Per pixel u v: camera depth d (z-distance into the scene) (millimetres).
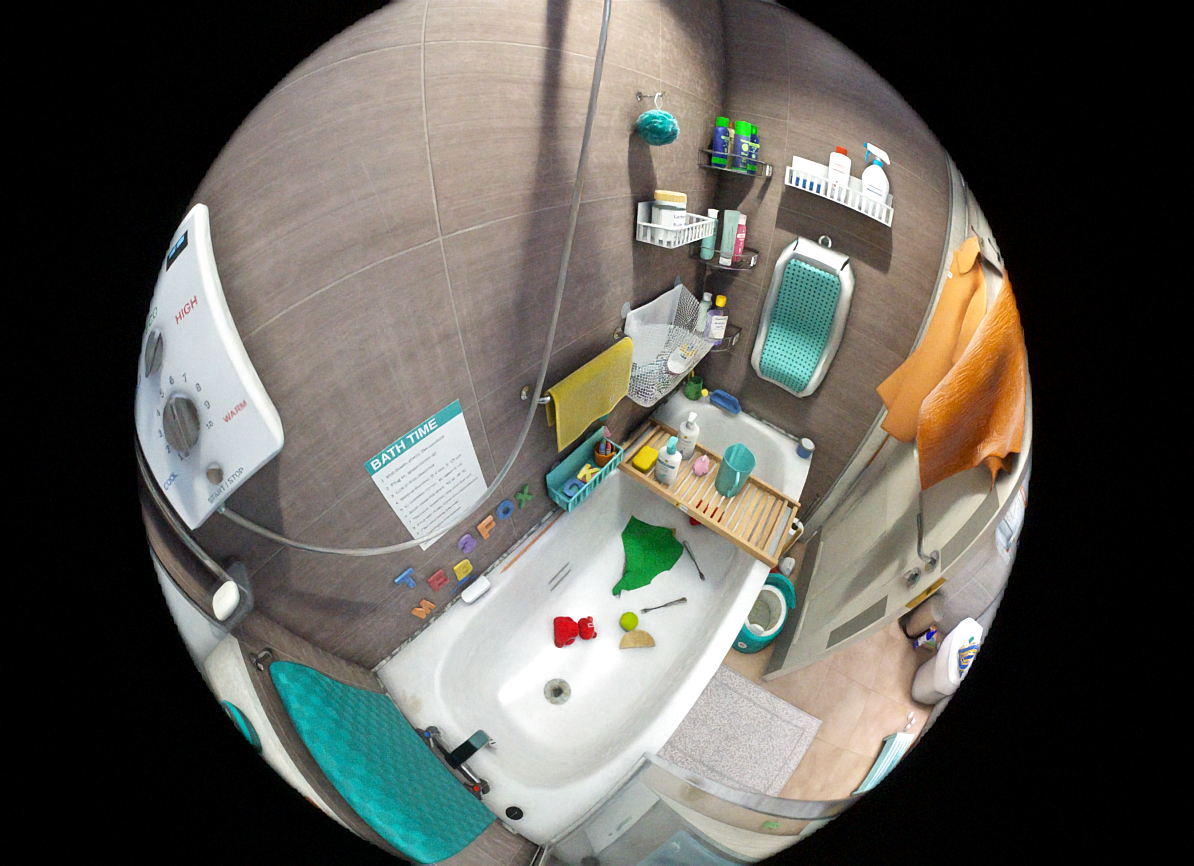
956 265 413
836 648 704
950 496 464
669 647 1125
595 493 1177
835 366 1050
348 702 352
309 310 331
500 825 425
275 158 186
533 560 1026
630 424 1306
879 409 978
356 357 418
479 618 893
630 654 1117
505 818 453
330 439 431
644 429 1348
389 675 706
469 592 880
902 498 718
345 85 192
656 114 530
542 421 854
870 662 1008
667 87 580
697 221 1006
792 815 82
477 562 903
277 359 318
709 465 1228
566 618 1149
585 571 1358
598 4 313
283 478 380
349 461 474
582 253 684
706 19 475
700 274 1210
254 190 187
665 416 1435
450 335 536
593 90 364
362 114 242
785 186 838
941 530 458
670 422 1430
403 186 349
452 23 217
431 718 639
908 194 525
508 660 1092
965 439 381
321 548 424
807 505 1436
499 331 616
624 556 1412
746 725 957
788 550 1519
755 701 1026
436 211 408
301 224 268
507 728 879
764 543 989
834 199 679
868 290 821
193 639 147
